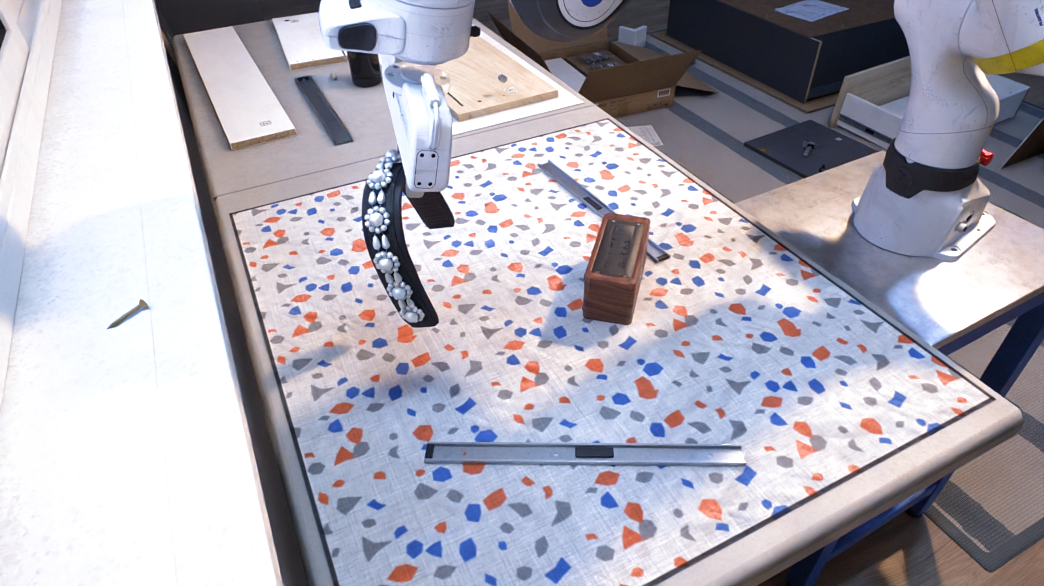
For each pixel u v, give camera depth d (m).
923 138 0.908
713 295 0.880
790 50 2.981
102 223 0.572
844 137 2.737
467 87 1.380
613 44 3.386
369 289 0.904
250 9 2.046
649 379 0.767
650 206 1.049
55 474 0.374
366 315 0.863
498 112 1.321
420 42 0.556
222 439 0.391
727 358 0.791
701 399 0.743
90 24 0.988
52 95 0.787
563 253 0.958
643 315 0.852
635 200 1.063
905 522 1.427
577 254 0.955
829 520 0.630
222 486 0.366
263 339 0.833
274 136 1.247
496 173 1.138
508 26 3.940
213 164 1.185
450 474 0.673
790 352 0.796
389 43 0.555
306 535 0.627
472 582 0.587
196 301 0.489
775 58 3.073
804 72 2.948
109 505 0.358
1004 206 2.350
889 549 1.380
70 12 1.035
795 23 3.004
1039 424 1.613
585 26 0.511
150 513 0.354
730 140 2.770
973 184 0.961
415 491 0.659
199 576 0.327
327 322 0.854
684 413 0.728
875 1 3.227
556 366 0.786
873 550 1.379
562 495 0.652
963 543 1.381
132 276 0.514
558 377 0.773
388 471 0.678
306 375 0.783
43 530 0.348
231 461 0.379
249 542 0.340
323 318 0.860
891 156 0.963
